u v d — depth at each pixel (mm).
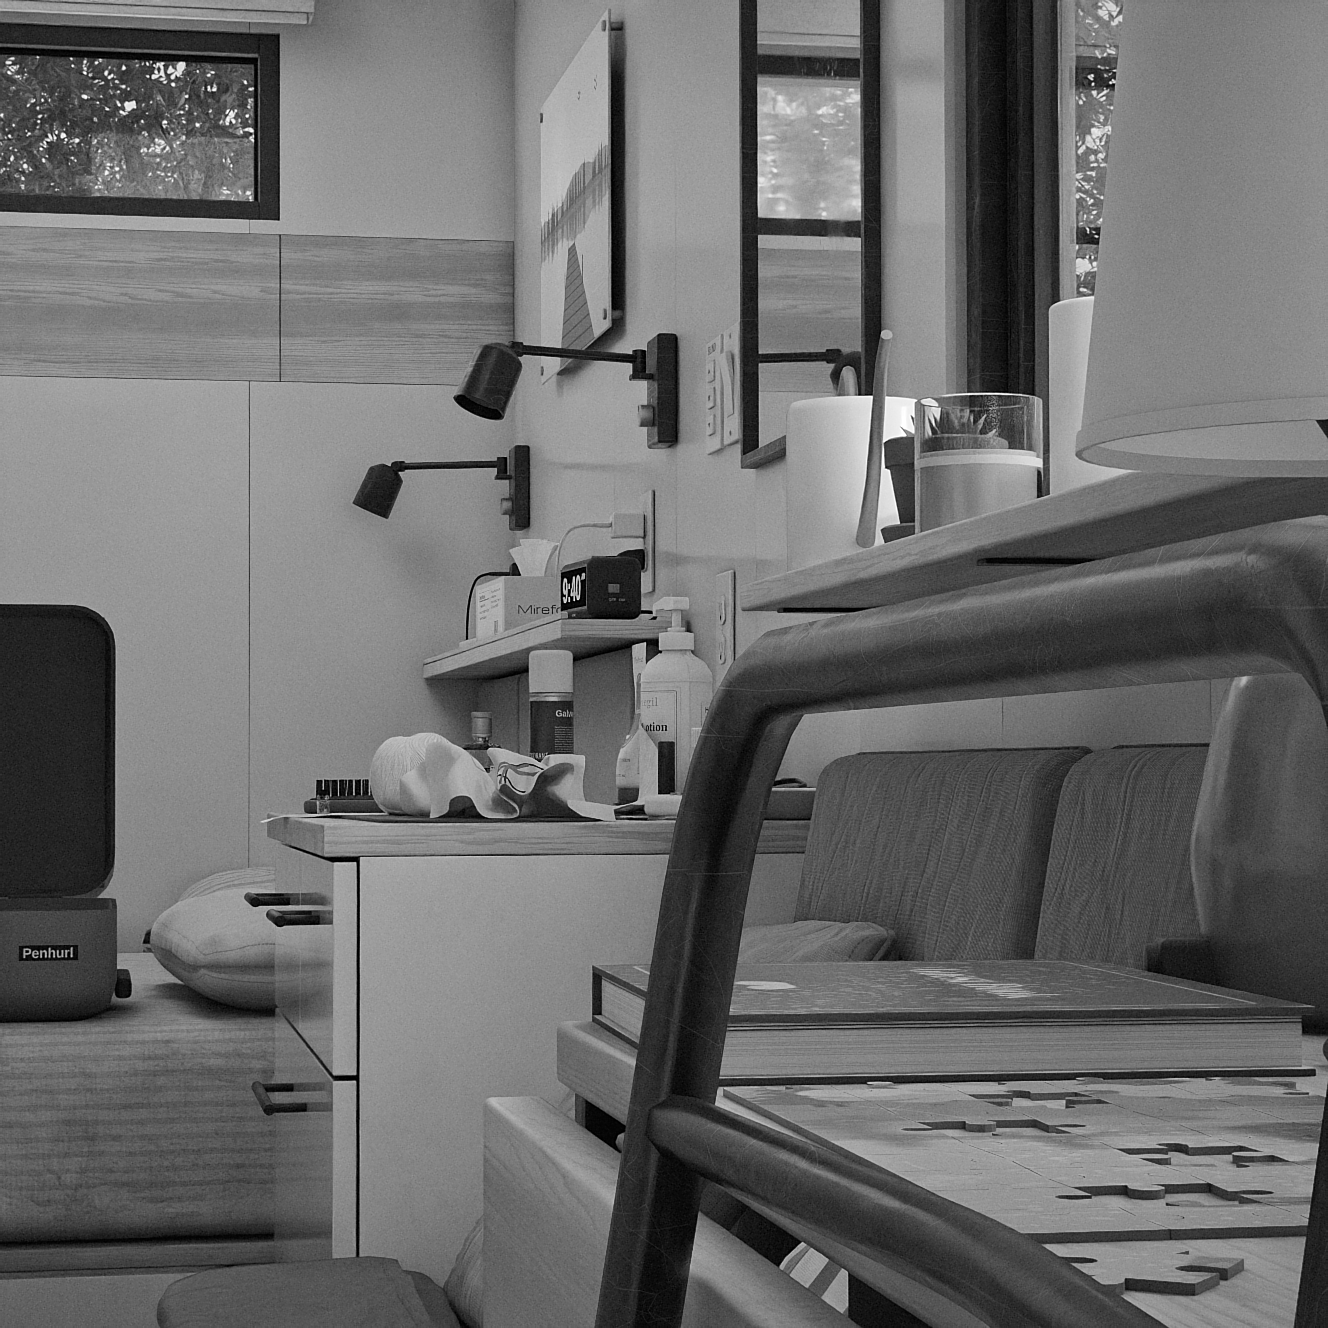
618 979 1017
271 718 4552
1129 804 1628
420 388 4610
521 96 4568
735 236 3039
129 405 4531
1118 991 946
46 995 3187
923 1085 840
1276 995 1028
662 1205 675
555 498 4220
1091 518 1513
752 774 670
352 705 4575
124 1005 3417
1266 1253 559
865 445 2190
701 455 3206
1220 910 1046
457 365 4622
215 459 4551
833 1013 864
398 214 4613
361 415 4593
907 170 2397
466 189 4634
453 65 4637
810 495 2204
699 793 677
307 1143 2598
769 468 2883
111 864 3557
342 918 2333
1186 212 1018
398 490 4525
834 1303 1369
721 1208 1921
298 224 4586
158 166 28411
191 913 3522
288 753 4555
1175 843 1542
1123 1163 672
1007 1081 871
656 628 3254
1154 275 1027
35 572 4498
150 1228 3154
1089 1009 875
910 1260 514
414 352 4610
